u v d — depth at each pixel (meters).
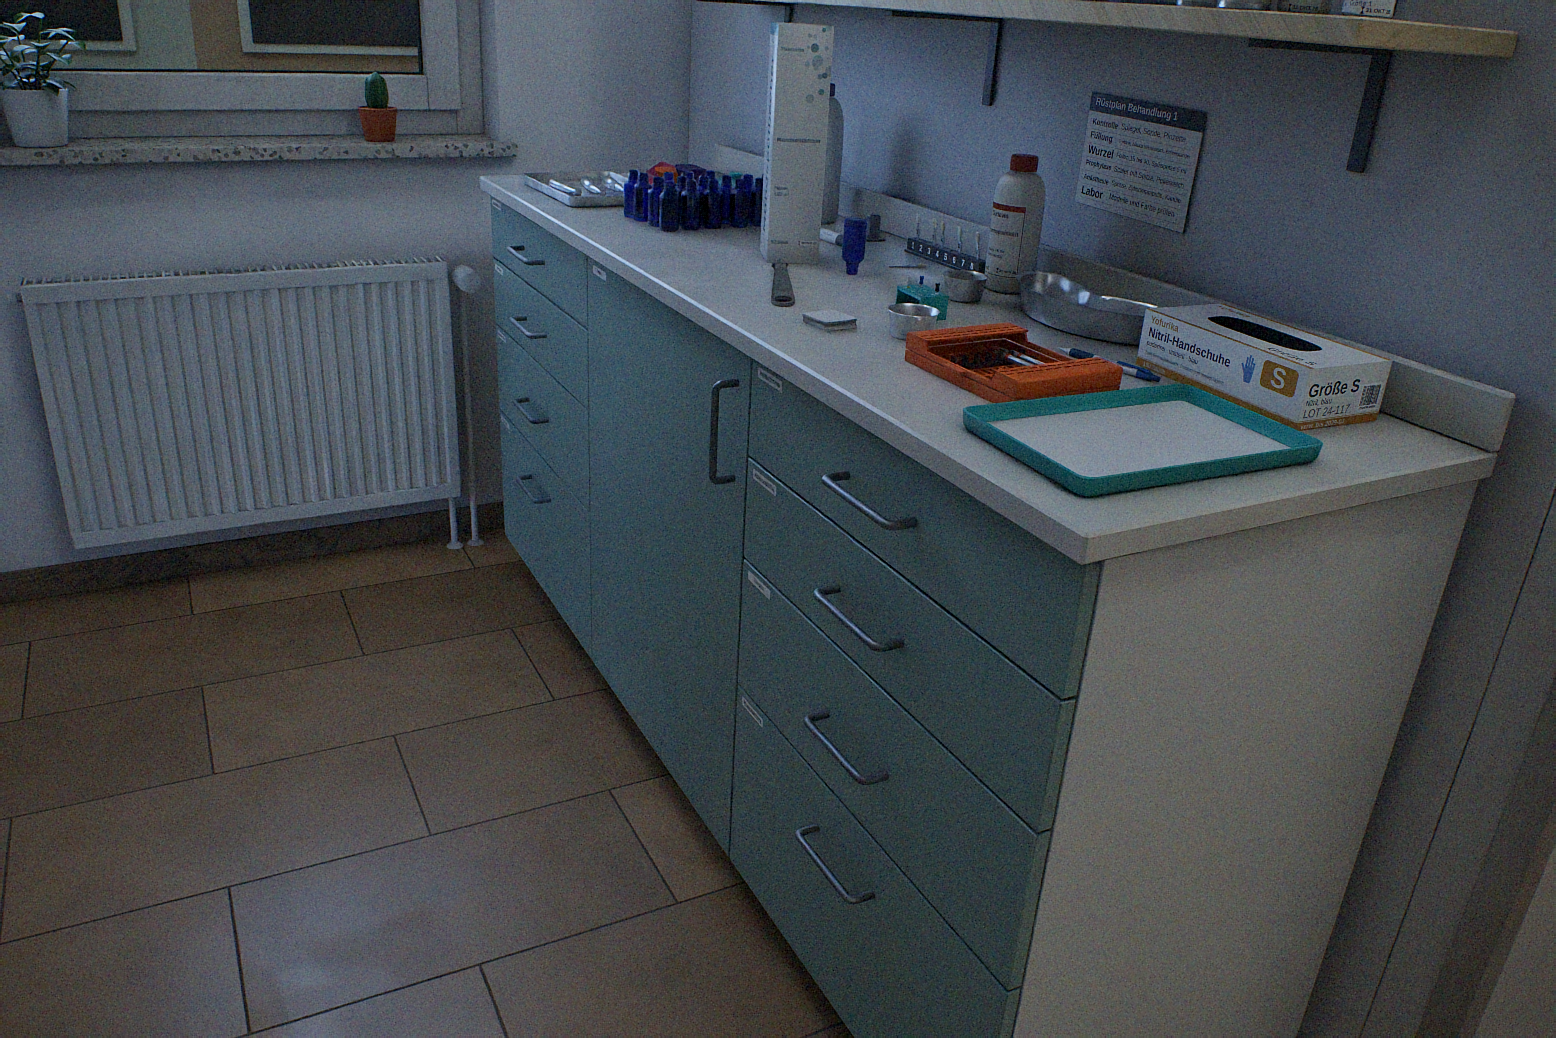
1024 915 1.074
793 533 1.371
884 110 2.021
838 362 1.277
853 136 2.121
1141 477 0.973
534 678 2.298
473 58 2.587
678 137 2.745
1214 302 1.401
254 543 2.637
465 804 1.935
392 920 1.686
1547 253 1.084
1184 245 1.476
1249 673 1.090
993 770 1.079
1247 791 1.171
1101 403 1.168
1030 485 0.980
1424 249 1.193
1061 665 0.970
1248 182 1.375
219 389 2.390
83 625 2.376
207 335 2.341
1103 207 1.587
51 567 2.452
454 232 2.589
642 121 2.690
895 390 1.197
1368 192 1.239
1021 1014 1.135
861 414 1.163
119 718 2.092
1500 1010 1.323
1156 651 1.009
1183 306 1.336
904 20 1.931
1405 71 1.181
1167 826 1.126
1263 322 1.289
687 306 1.508
